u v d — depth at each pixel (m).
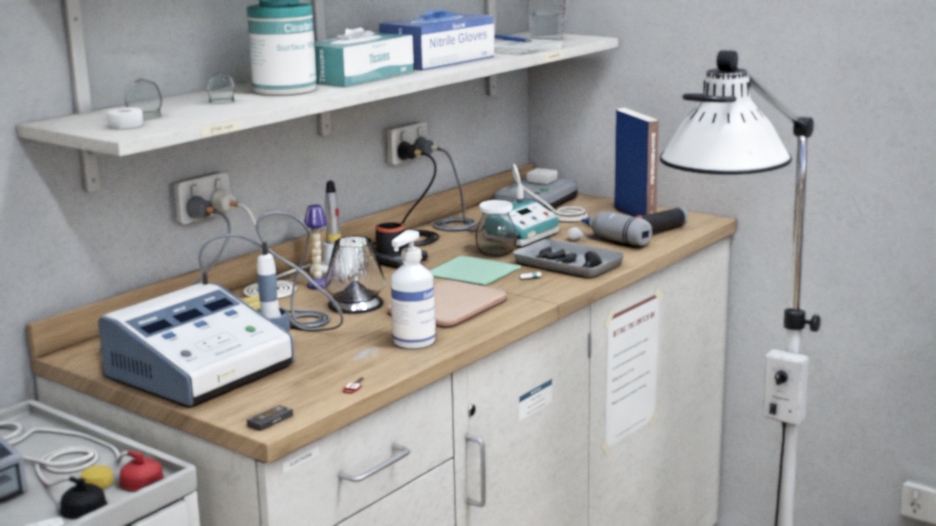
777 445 3.006
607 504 2.682
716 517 3.150
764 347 2.962
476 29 2.641
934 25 2.535
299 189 2.619
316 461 1.916
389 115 2.803
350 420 1.940
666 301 2.738
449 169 3.008
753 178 2.871
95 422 2.084
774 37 2.755
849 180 2.729
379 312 2.335
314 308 2.364
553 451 2.466
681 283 2.780
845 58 2.667
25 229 2.120
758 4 2.760
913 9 2.553
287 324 2.156
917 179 2.635
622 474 2.713
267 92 2.281
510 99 3.155
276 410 1.883
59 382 2.116
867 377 2.817
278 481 1.856
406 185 2.891
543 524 2.483
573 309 2.406
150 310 2.042
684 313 2.817
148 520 1.765
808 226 2.816
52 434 1.989
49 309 2.185
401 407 2.059
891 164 2.662
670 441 2.871
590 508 2.626
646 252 2.668
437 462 2.165
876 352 2.788
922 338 2.714
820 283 2.832
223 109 2.160
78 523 1.675
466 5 2.953
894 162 2.657
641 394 2.719
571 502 2.556
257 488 1.851
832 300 2.824
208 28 2.357
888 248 2.712
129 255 2.301
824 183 2.767
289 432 1.838
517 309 2.336
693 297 2.839
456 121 2.997
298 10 2.246
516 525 2.404
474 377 2.209
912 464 2.801
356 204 2.767
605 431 2.620
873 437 2.844
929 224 2.642
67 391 2.115
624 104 3.038
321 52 2.369
